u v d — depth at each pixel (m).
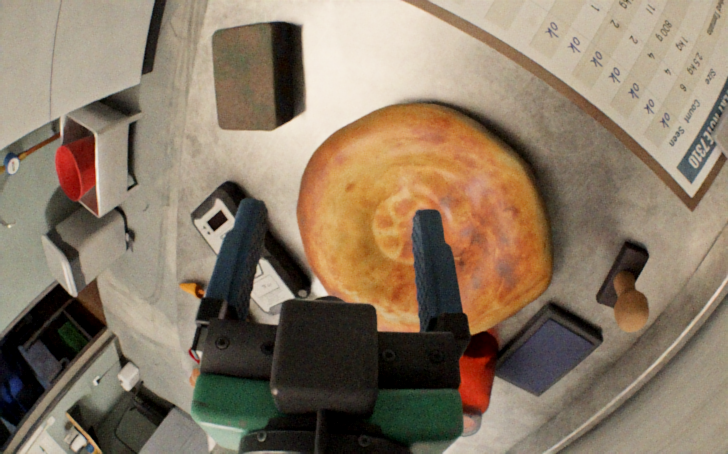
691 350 0.257
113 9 0.932
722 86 0.187
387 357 0.114
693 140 0.224
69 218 1.677
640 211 0.277
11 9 0.470
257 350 0.112
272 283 0.418
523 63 0.255
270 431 0.090
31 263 1.569
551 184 0.297
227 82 0.308
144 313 2.360
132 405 3.180
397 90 0.302
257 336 0.115
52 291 3.186
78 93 1.003
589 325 0.346
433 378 0.111
